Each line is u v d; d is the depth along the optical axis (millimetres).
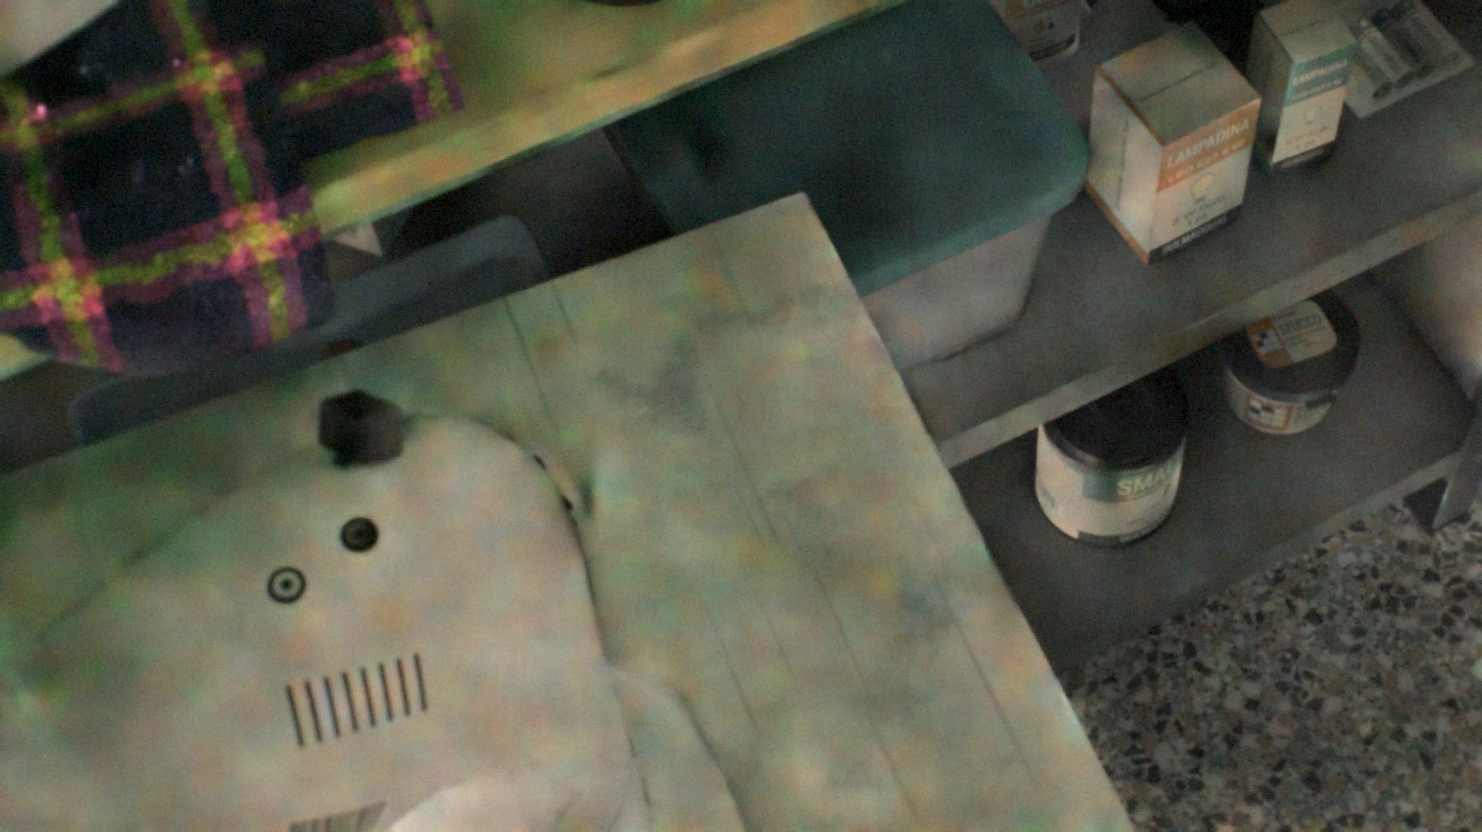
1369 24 1354
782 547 785
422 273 1240
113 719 446
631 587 775
